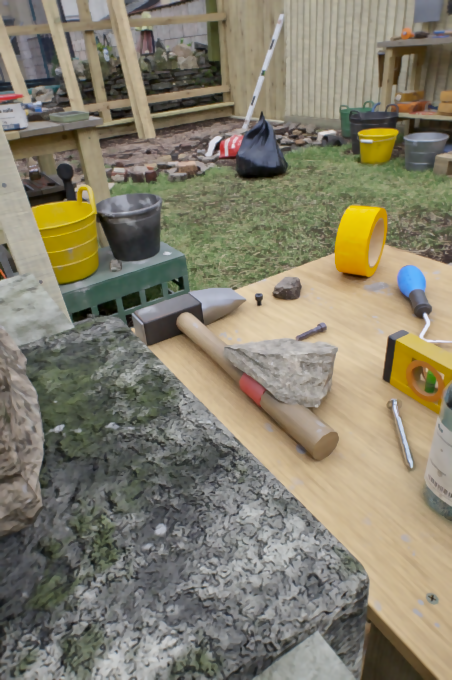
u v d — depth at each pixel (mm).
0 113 1540
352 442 470
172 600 91
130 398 146
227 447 125
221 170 3665
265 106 5881
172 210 2949
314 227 2493
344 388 542
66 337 181
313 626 88
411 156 3200
